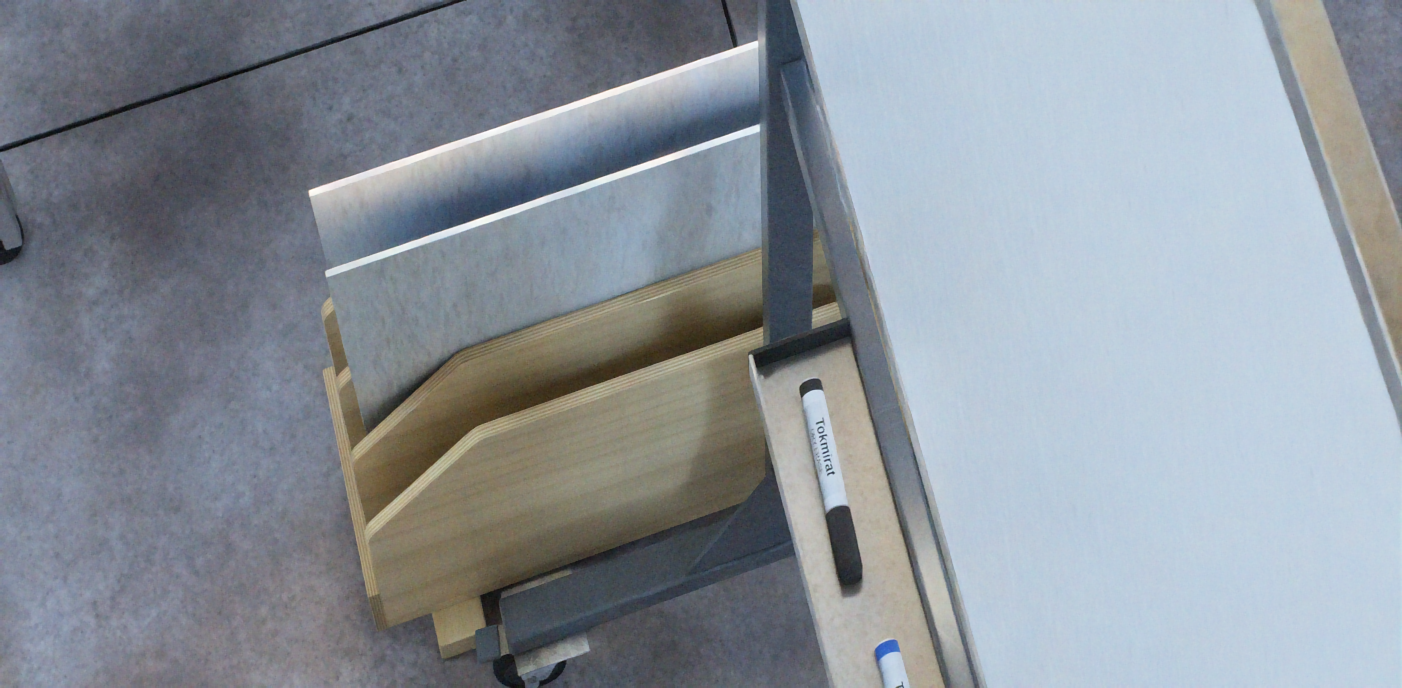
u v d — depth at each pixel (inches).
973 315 67.46
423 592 114.73
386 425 110.26
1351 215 40.15
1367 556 42.56
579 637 112.62
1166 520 53.72
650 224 104.32
